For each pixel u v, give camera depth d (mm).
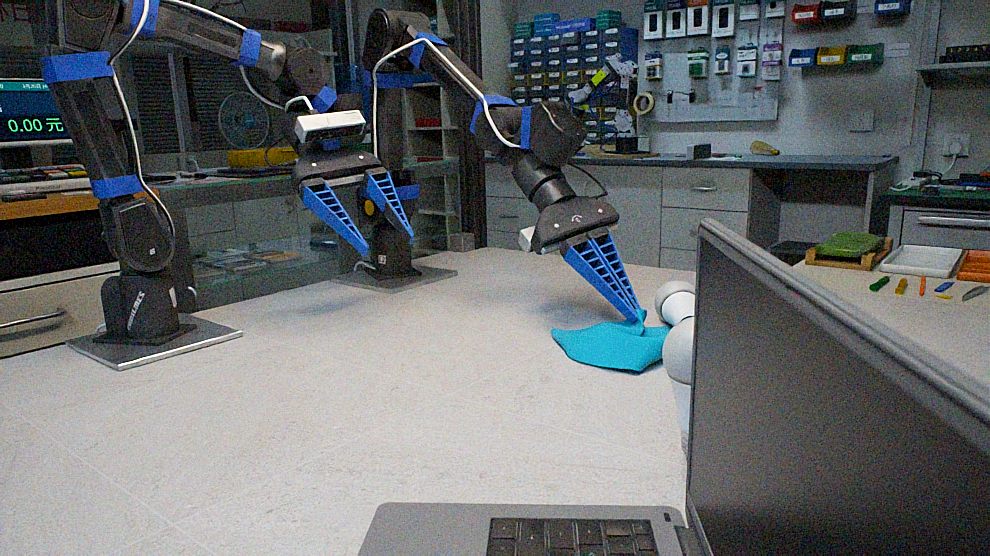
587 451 579
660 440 594
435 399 696
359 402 693
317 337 907
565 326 923
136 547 463
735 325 345
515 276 1220
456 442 602
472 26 1376
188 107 3497
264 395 718
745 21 3108
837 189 3037
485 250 1466
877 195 2647
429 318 979
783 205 3195
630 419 637
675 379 531
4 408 702
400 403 688
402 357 821
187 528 484
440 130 4349
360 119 935
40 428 653
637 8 3436
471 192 1451
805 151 3087
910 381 178
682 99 3365
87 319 1461
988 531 148
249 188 1708
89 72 772
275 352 852
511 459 569
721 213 2918
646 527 447
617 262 877
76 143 809
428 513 470
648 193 3109
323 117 910
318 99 965
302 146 949
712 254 391
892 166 2823
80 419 671
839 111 2967
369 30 1077
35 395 735
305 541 465
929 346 805
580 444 592
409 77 1140
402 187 1167
